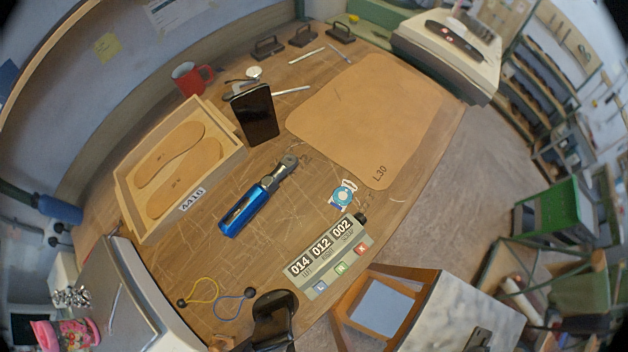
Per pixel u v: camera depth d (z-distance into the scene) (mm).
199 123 468
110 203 402
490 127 1591
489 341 252
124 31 289
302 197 415
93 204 398
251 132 404
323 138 460
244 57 585
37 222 253
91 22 184
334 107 494
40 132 200
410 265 1160
